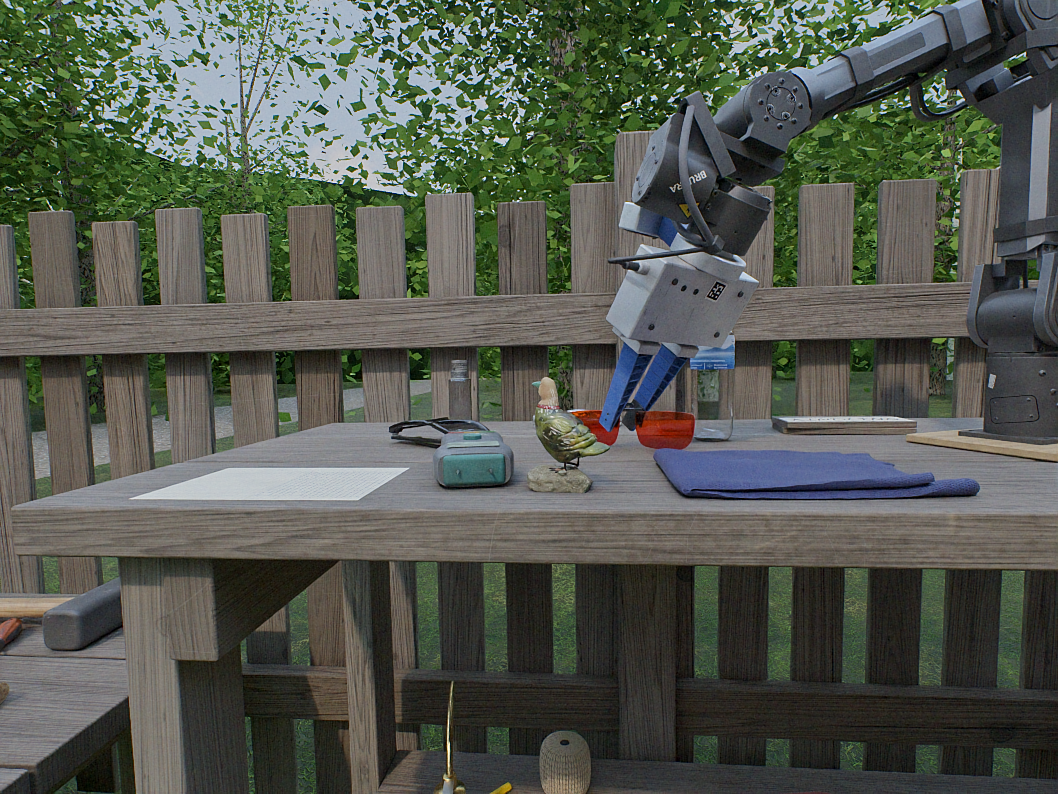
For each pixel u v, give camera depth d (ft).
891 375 3.195
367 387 3.474
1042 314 1.831
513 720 3.424
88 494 1.530
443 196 3.341
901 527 1.227
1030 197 1.880
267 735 3.721
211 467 1.894
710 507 1.285
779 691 3.272
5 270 3.628
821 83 1.679
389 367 3.452
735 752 3.448
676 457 1.604
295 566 1.865
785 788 2.875
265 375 3.527
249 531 1.364
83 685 2.451
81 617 2.735
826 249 3.173
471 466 1.494
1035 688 3.260
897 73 1.749
